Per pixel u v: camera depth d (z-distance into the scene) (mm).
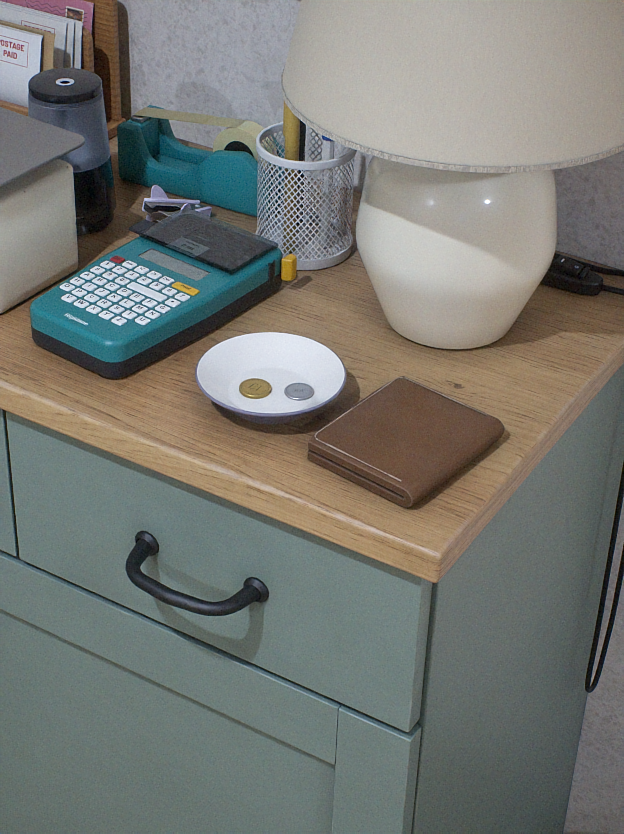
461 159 1058
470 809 1357
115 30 1491
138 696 1318
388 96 1058
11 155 1240
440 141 1056
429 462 1091
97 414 1158
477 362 1229
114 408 1164
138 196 1438
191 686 1261
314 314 1280
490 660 1264
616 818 1679
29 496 1253
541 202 1175
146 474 1168
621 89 1077
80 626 1300
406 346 1245
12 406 1193
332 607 1132
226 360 1191
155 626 1249
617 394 1340
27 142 1260
